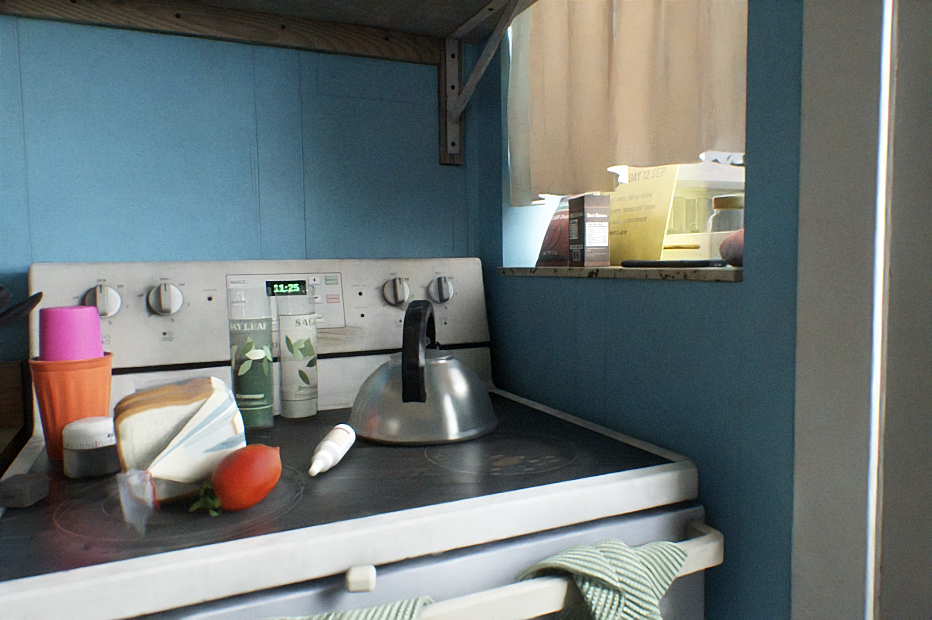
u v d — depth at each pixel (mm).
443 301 1253
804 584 700
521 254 1320
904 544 651
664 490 759
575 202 1136
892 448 634
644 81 942
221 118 1168
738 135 817
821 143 660
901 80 608
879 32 604
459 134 1336
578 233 1128
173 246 1149
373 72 1274
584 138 1080
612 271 969
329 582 617
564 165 1128
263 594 597
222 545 582
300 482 749
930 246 640
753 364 763
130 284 1055
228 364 1105
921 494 657
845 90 635
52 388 830
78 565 550
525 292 1229
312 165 1239
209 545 582
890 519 639
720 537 742
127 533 614
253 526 626
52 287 1011
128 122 1109
